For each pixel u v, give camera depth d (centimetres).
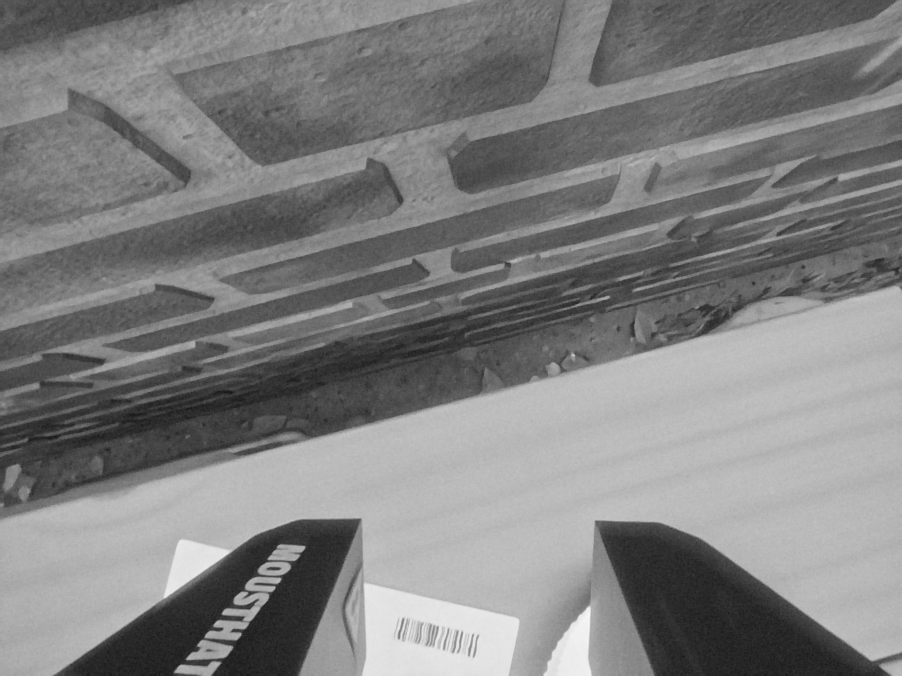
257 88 14.7
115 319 31.1
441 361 101.1
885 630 24.0
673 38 17.2
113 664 6.1
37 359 35.0
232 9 12.3
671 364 25.4
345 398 100.6
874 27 20.7
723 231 51.4
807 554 24.4
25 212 17.5
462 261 37.8
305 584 7.5
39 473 99.8
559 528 24.6
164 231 21.6
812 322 25.5
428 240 31.1
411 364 101.2
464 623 24.2
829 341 25.4
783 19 17.8
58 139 14.5
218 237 23.6
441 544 24.6
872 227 80.7
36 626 24.4
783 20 17.8
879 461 24.8
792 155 33.0
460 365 101.0
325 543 8.4
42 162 15.3
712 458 24.9
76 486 78.0
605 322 101.6
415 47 14.7
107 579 24.6
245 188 20.6
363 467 25.0
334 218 24.9
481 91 17.7
